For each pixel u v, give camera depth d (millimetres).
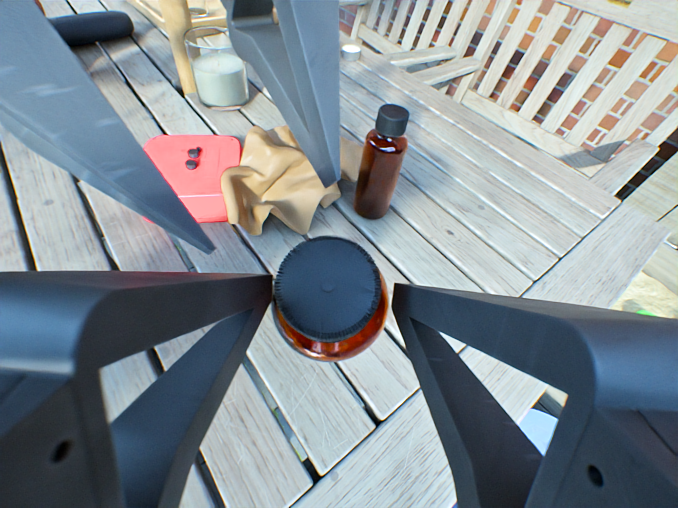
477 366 286
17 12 58
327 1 93
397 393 265
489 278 350
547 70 886
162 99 497
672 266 1126
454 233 386
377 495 221
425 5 1087
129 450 58
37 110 61
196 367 75
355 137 499
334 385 263
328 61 98
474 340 61
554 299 341
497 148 514
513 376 284
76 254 312
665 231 431
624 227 427
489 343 57
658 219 1237
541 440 809
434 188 435
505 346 52
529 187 460
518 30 904
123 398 241
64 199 353
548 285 352
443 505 221
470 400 73
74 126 65
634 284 1163
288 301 85
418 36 1695
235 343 82
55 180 369
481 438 65
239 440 232
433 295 80
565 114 888
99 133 68
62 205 347
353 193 411
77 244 319
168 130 450
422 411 257
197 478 216
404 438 244
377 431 246
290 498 215
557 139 916
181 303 54
